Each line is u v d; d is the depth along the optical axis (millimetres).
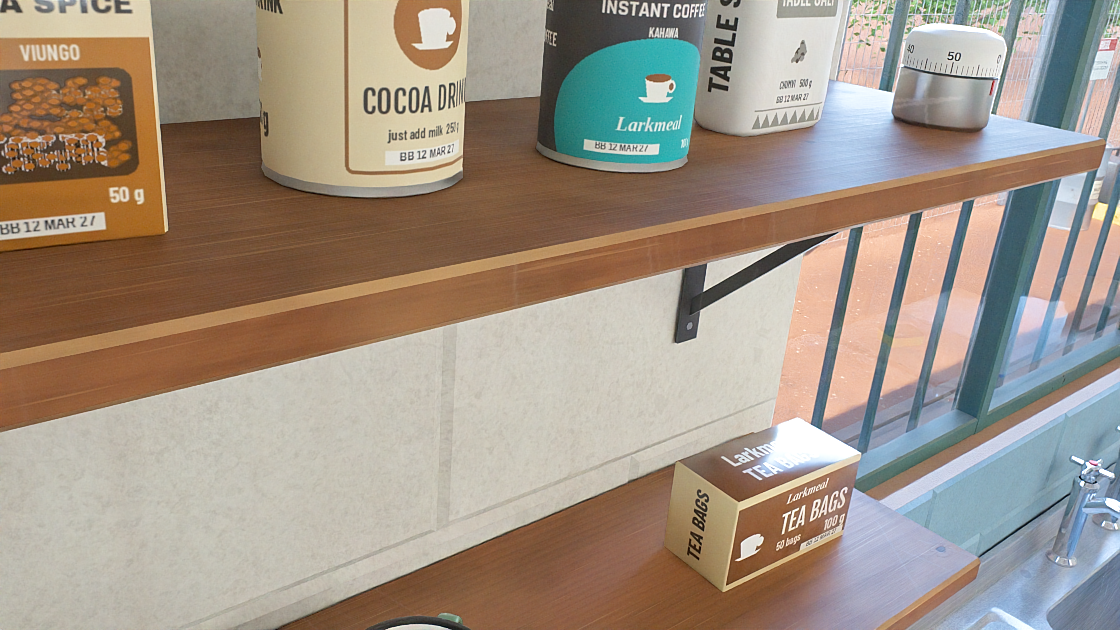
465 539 729
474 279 329
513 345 692
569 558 728
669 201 416
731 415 913
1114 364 1733
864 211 473
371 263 320
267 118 391
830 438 771
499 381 696
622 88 440
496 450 719
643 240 377
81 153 305
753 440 758
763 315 882
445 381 667
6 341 248
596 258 363
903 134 597
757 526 699
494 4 582
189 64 480
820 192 450
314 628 639
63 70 294
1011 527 1550
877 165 512
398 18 363
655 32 432
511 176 435
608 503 800
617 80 438
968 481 1357
